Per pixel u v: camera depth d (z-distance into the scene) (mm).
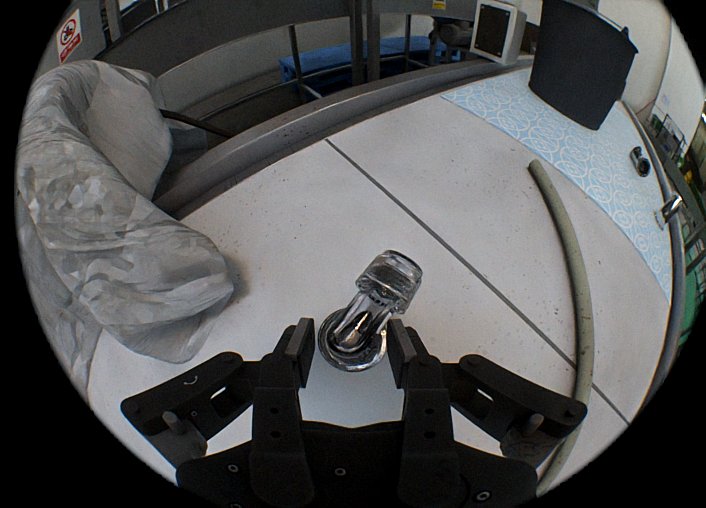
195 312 109
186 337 111
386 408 95
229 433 64
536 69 381
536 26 4167
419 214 197
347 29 2763
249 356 115
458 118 306
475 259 165
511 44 389
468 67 409
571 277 136
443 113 314
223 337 121
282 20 579
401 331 92
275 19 562
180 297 98
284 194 214
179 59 446
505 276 153
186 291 101
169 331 105
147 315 79
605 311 105
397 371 74
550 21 260
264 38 2211
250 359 113
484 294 145
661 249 111
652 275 98
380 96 315
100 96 82
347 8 668
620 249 144
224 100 2098
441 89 378
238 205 206
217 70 2115
